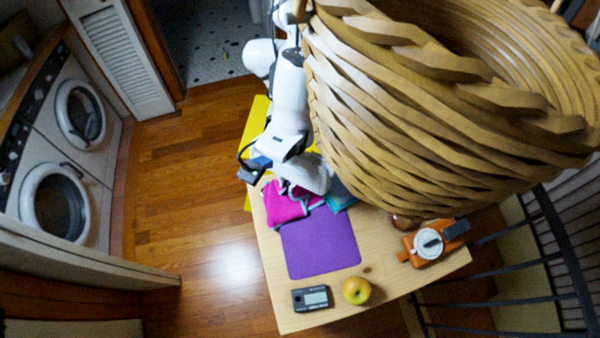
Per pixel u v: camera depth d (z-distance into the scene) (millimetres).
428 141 103
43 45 756
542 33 148
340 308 512
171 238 1223
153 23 1200
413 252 536
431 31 246
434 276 542
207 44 2128
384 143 130
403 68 86
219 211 1311
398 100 98
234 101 1724
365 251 580
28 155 689
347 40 102
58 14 851
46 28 871
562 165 75
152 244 1200
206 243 1219
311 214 625
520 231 1332
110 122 1430
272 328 1019
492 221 1472
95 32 965
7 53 607
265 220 619
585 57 109
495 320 1571
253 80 1839
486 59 220
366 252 579
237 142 1541
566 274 870
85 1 805
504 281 1492
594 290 726
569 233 937
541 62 158
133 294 998
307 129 432
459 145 96
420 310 977
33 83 725
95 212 1111
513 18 170
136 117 1582
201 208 1317
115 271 633
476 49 224
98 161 1232
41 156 768
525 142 76
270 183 637
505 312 1462
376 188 183
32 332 385
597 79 95
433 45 72
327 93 145
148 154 1494
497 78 65
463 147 95
